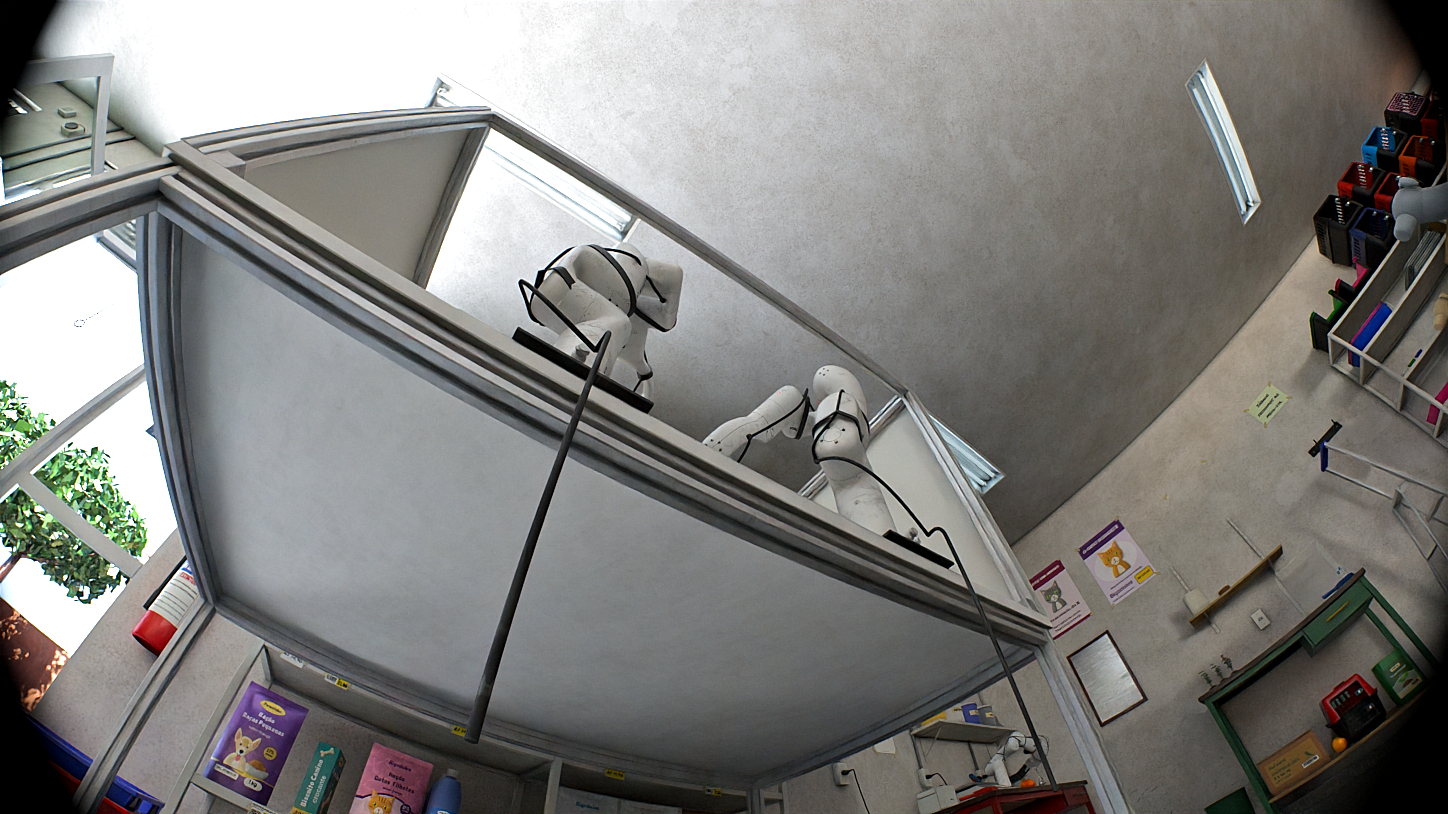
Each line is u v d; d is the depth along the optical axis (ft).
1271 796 3.952
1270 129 6.427
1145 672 7.962
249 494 1.844
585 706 2.976
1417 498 4.169
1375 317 5.305
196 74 5.335
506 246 7.911
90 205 0.707
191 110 5.666
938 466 4.506
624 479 1.629
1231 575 7.298
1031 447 10.919
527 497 1.845
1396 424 4.953
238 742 2.170
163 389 1.345
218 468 1.750
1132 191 7.491
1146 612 8.678
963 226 7.984
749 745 3.493
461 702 3.041
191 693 2.661
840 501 2.953
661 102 6.813
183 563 3.161
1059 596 10.905
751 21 6.189
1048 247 8.176
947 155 7.309
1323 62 5.329
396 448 1.697
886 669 2.801
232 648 3.236
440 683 2.864
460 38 5.988
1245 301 8.770
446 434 1.667
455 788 3.051
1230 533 7.720
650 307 3.630
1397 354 5.208
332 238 1.304
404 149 2.774
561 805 3.538
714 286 8.509
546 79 6.492
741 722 3.175
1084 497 11.699
